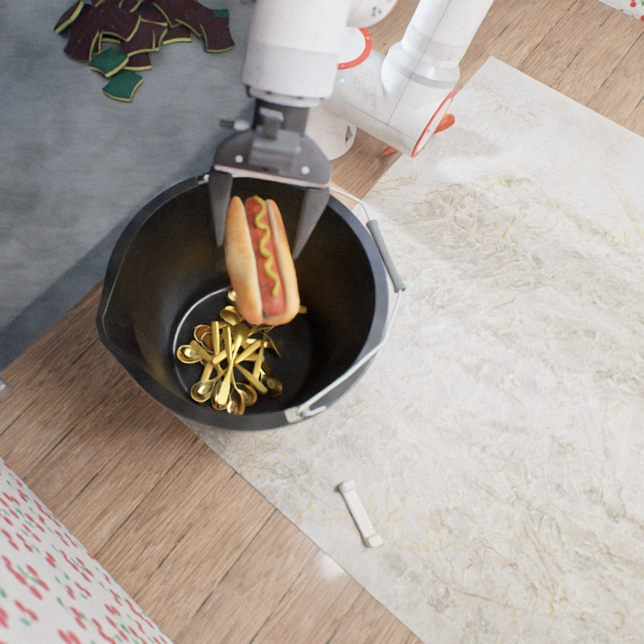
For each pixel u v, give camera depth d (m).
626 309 0.900
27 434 0.826
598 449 0.808
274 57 0.432
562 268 0.932
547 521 0.768
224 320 0.872
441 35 0.761
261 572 0.746
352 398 0.842
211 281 0.880
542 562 0.747
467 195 0.996
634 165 1.020
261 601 0.732
